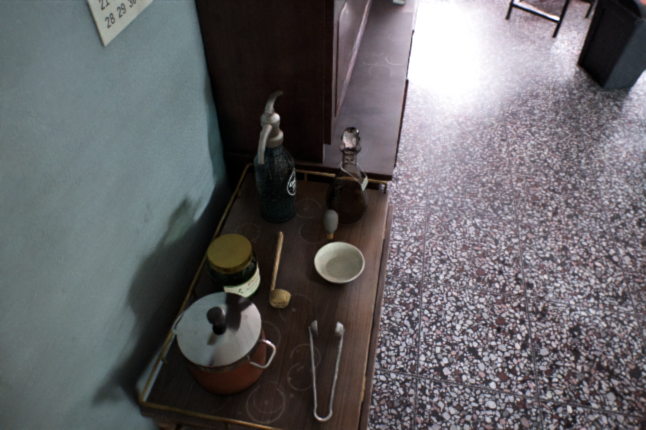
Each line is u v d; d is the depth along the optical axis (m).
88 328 0.774
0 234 0.566
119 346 0.881
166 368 0.893
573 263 1.919
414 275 1.873
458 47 3.149
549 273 1.884
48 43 0.598
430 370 1.603
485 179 2.261
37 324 0.652
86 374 0.787
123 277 0.860
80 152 0.691
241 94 1.128
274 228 1.136
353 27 1.313
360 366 0.898
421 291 1.821
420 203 2.147
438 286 1.838
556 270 1.894
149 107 0.865
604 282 1.856
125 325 0.892
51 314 0.678
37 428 0.684
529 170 2.307
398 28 1.770
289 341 0.933
